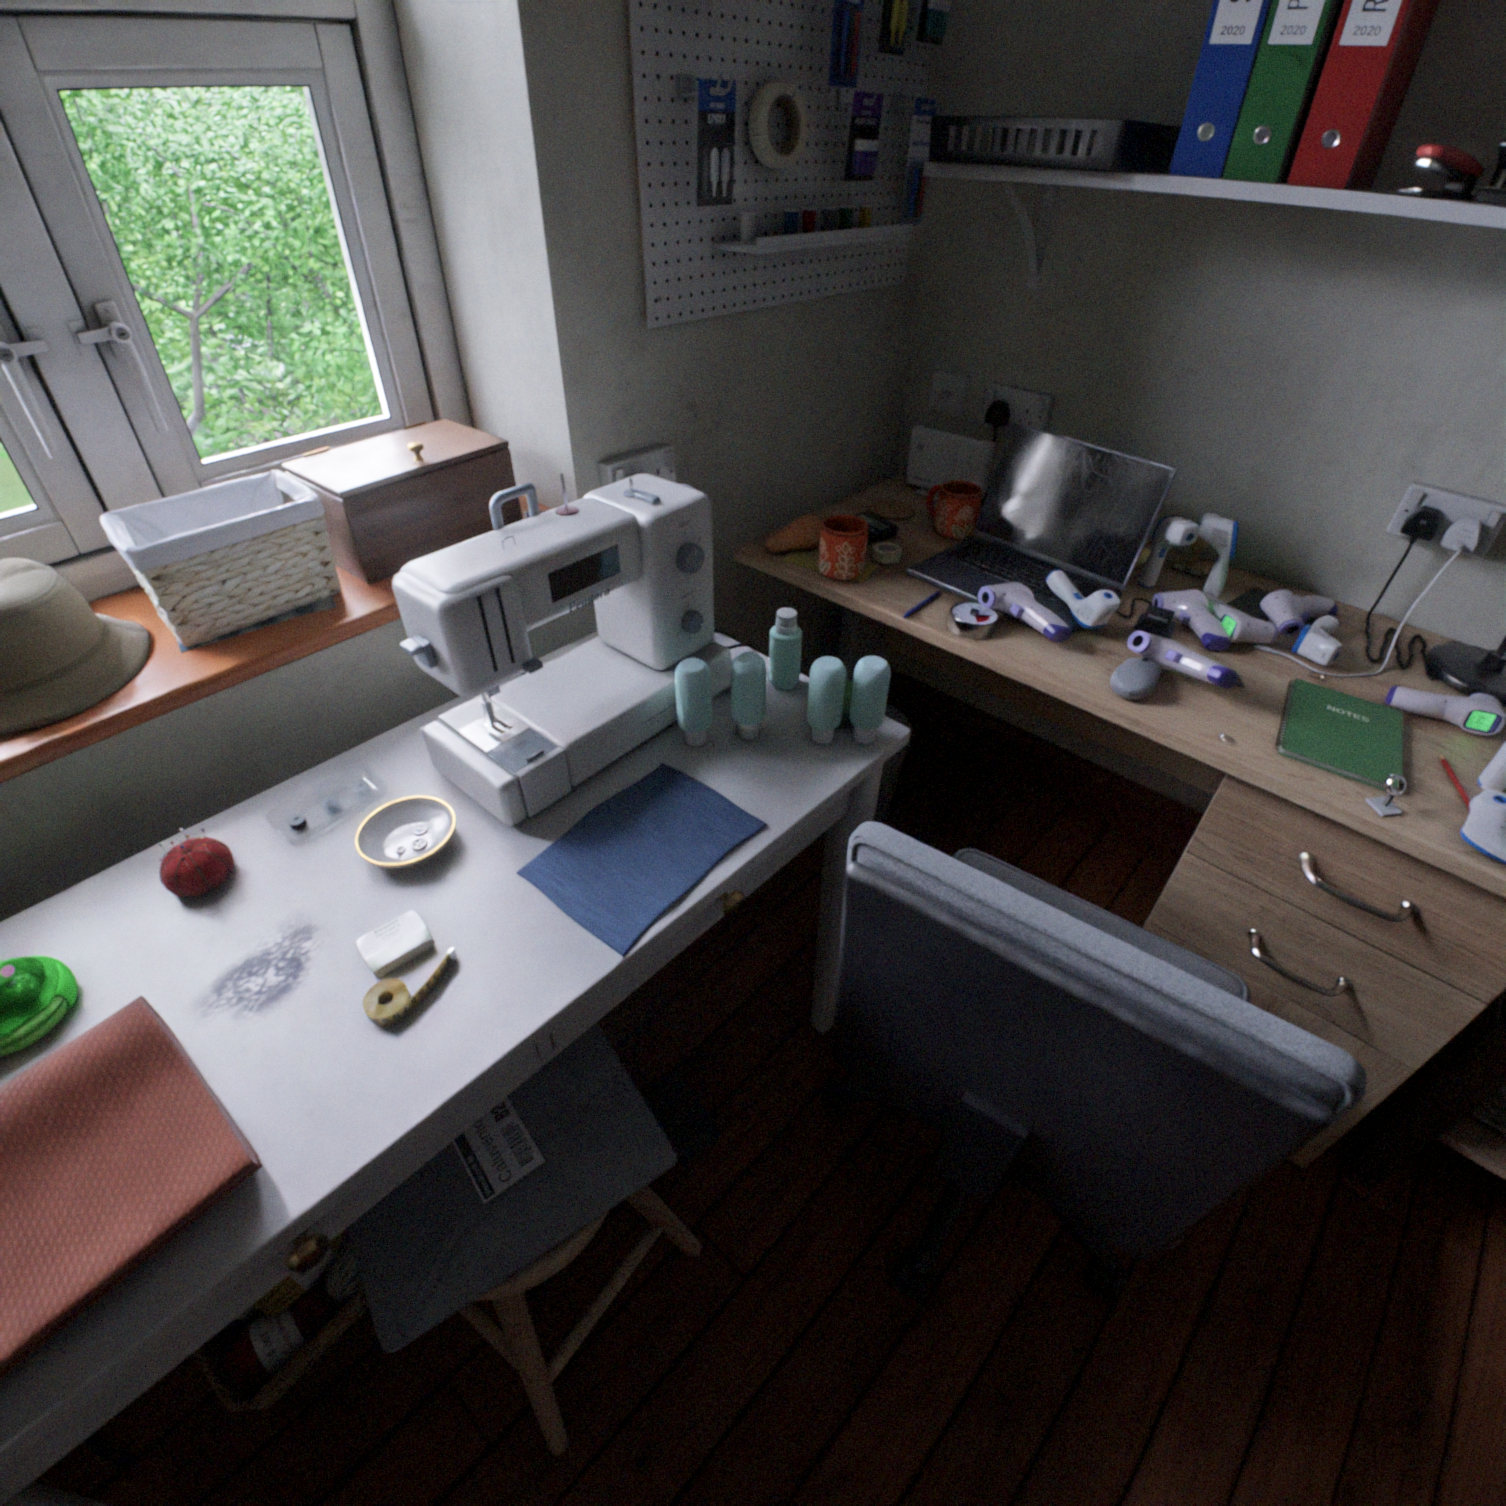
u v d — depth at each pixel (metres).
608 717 0.941
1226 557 1.322
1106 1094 0.639
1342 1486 0.959
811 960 1.636
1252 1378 1.060
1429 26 0.958
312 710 1.074
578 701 0.966
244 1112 0.627
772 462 1.572
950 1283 1.166
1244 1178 0.591
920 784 2.076
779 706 1.083
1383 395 1.208
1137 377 1.454
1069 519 1.390
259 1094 0.639
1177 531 1.288
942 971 0.683
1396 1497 0.946
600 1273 1.175
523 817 0.888
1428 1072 1.427
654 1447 1.008
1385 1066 1.077
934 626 1.279
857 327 1.580
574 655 1.049
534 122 0.939
